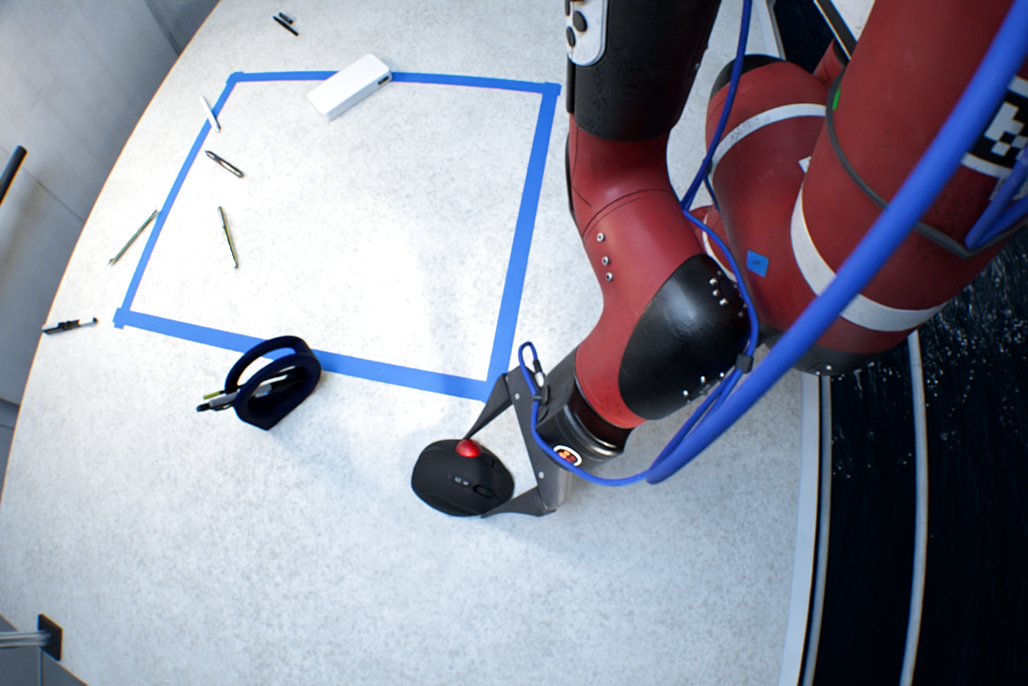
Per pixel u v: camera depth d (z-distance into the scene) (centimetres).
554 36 88.3
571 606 56.3
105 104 86.9
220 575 56.8
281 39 90.5
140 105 98.4
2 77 55.8
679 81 27.4
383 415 64.4
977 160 11.2
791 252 26.6
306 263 72.0
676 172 77.1
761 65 36.5
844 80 16.3
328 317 69.0
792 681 52.0
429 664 53.9
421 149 78.8
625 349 34.6
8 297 69.6
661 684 52.7
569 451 38.5
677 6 22.0
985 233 12.6
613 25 24.0
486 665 53.9
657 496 60.7
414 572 57.7
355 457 62.5
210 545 58.1
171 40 106.3
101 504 59.1
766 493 60.4
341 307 69.5
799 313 28.3
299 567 57.6
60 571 54.9
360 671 53.3
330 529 59.4
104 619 53.1
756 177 34.4
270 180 77.5
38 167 72.0
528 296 69.9
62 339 68.2
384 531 59.4
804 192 23.0
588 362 38.1
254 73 87.1
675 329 31.9
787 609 55.2
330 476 61.6
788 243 27.2
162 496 60.0
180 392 65.2
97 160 88.9
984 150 10.7
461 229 73.5
